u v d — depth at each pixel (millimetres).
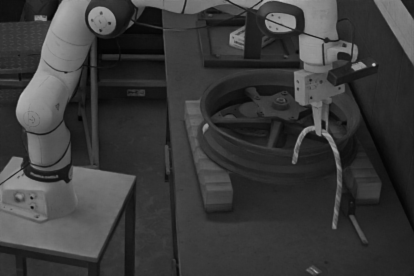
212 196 2357
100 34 2071
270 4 1999
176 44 3305
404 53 2486
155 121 4355
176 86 3009
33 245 2252
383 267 2202
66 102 2267
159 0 2057
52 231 2309
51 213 2348
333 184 2525
